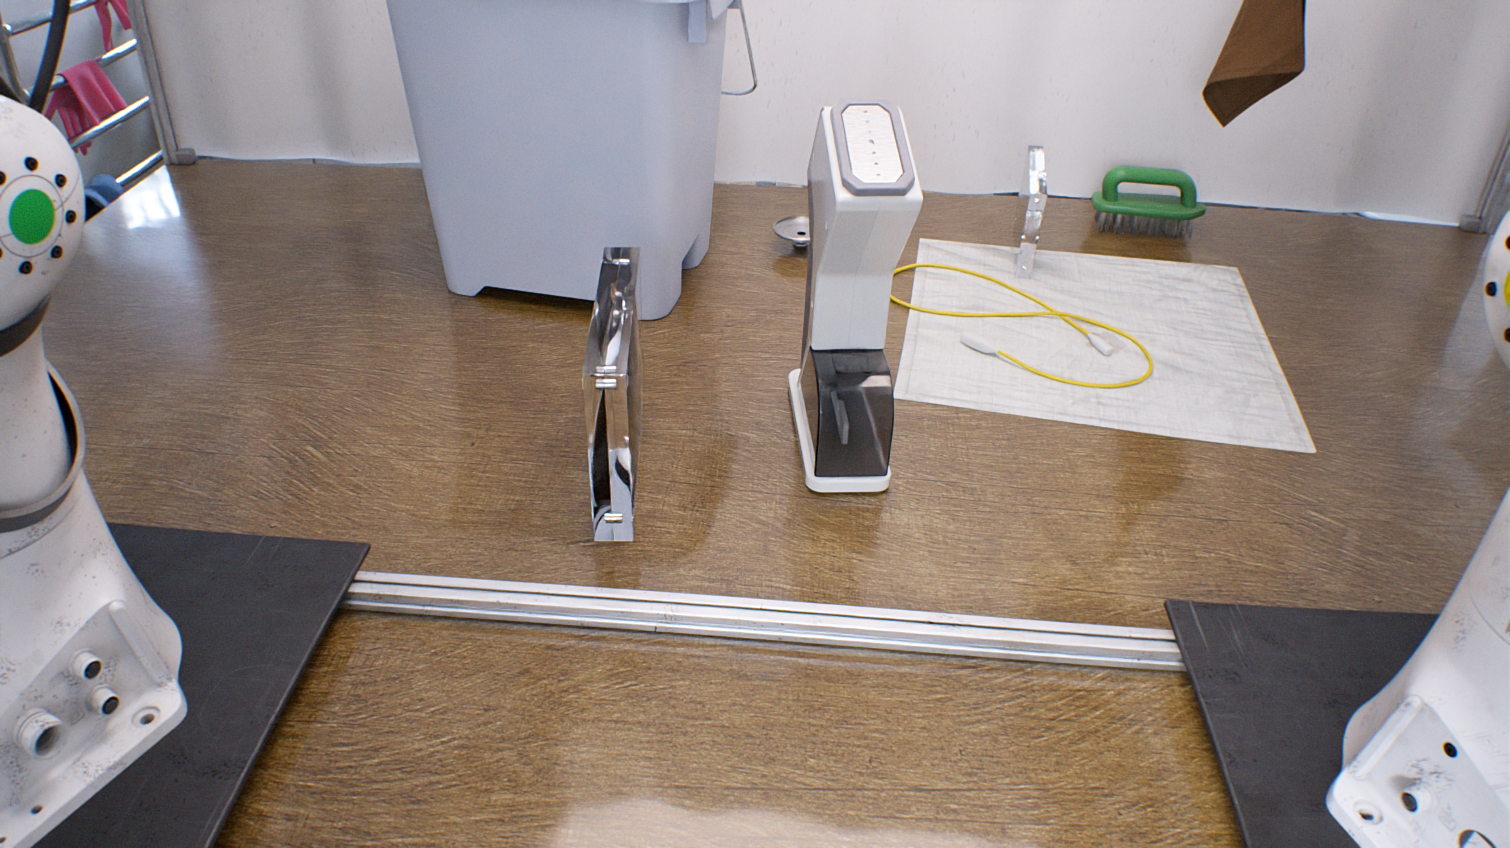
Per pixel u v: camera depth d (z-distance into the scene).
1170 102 1.295
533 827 0.590
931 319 1.087
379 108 1.392
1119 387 0.982
